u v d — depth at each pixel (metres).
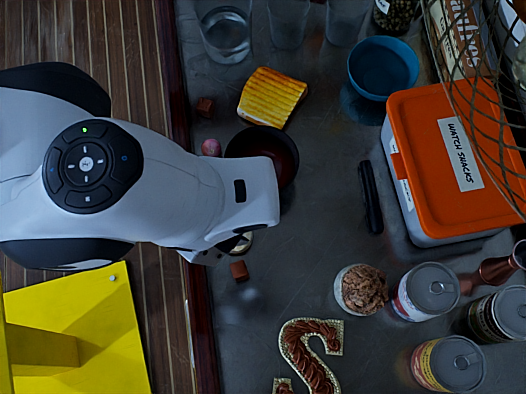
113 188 0.361
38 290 1.762
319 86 0.975
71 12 2.132
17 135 0.431
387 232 0.883
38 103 0.437
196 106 0.936
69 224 0.390
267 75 0.961
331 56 0.994
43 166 0.376
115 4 2.138
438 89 0.837
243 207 0.481
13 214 0.414
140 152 0.372
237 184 0.484
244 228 0.493
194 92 0.978
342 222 0.891
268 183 0.486
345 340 0.830
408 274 0.758
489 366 0.812
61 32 2.103
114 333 1.711
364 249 0.875
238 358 0.826
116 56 2.060
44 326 1.724
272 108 0.939
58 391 1.659
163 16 0.986
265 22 1.023
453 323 0.834
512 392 0.799
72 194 0.363
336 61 0.990
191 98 0.975
